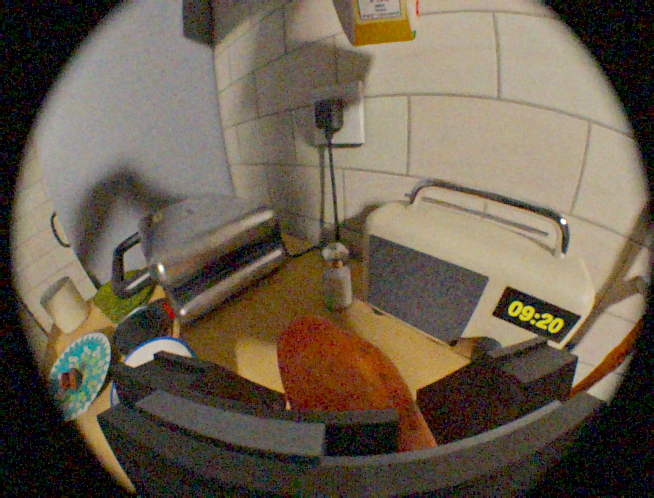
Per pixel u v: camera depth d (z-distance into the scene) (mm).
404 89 197
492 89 140
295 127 323
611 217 98
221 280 262
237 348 217
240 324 249
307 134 315
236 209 288
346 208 335
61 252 464
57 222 431
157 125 338
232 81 366
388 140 242
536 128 129
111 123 252
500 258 122
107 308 224
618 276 101
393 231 178
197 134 422
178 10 231
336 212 294
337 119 240
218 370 58
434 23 135
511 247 124
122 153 296
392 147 243
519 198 118
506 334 128
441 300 163
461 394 60
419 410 102
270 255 315
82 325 209
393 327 234
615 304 107
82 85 163
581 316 77
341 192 327
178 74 322
